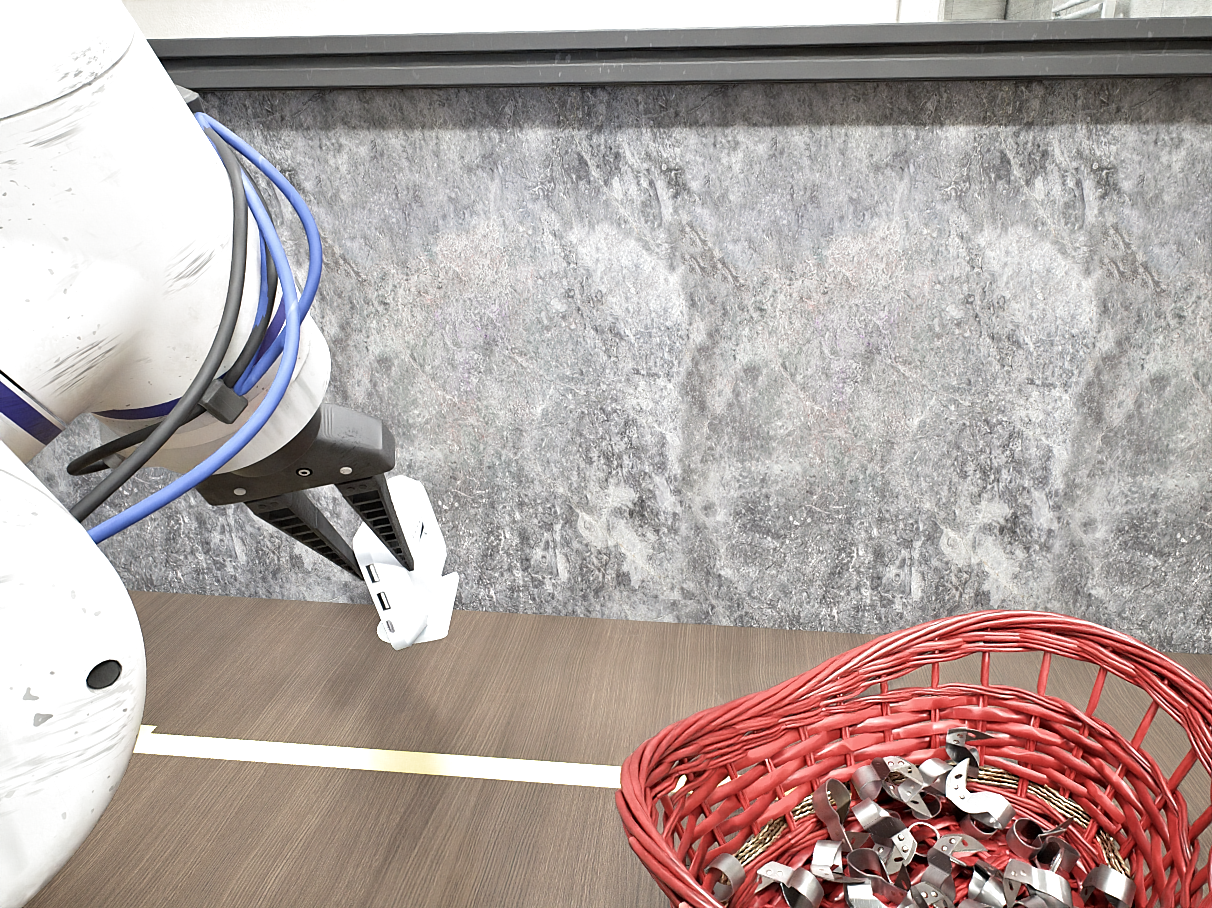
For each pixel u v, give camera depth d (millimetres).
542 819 649
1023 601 855
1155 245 733
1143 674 568
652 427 843
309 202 811
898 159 736
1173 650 853
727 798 571
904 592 868
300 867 608
